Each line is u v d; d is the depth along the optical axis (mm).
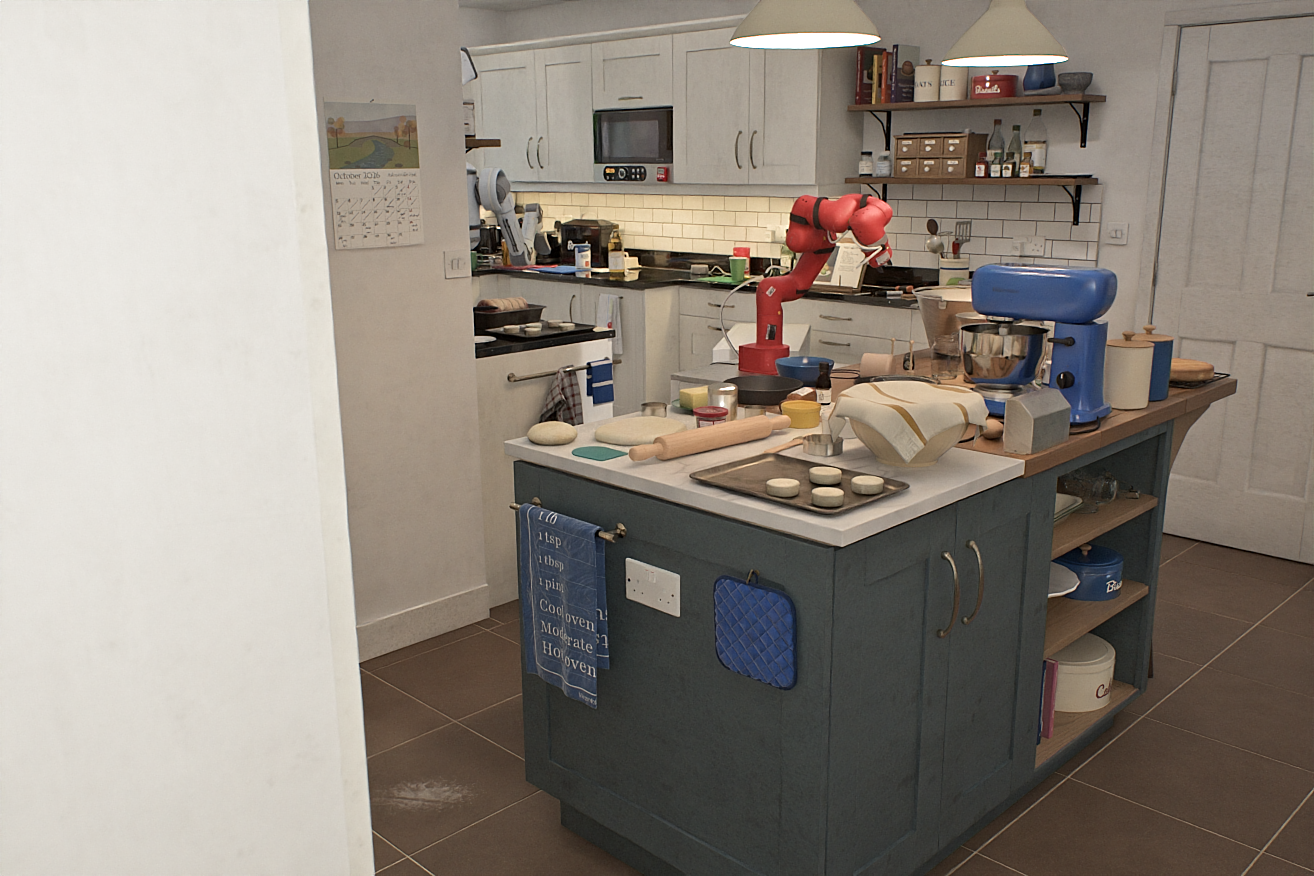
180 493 670
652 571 2235
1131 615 3059
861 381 2965
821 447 2346
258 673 725
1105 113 4620
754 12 2243
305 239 700
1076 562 2905
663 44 5734
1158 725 3141
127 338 634
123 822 679
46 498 618
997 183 4763
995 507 2307
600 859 2560
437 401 3633
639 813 2397
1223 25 4223
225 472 687
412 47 3364
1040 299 2606
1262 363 4336
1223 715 3195
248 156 665
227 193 660
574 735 2523
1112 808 2746
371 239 3364
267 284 686
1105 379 2767
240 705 720
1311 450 4271
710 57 5546
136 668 669
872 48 5177
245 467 696
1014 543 2410
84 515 634
